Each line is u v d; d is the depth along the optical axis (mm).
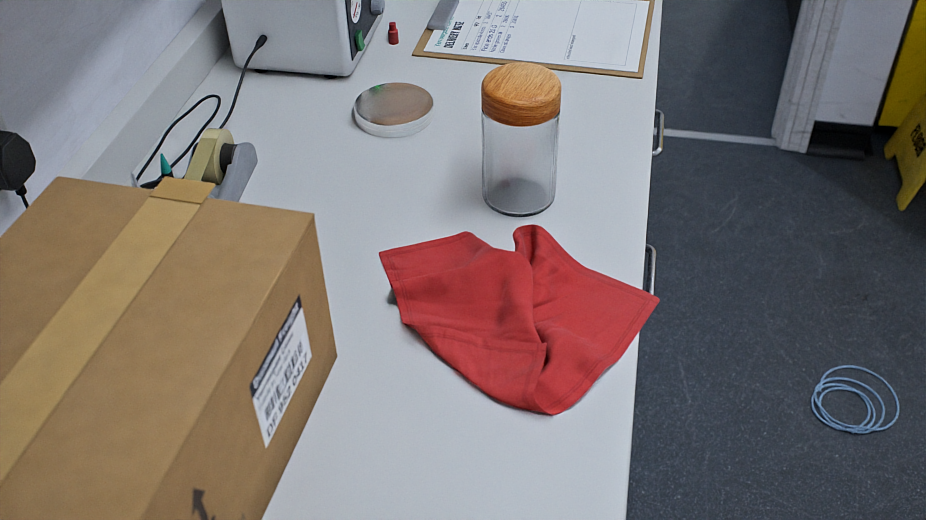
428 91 1215
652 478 1821
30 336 654
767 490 1794
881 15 2337
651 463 1847
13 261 714
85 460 573
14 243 730
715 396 1972
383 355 869
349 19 1183
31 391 615
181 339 649
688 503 1776
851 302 2175
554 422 806
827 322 2128
